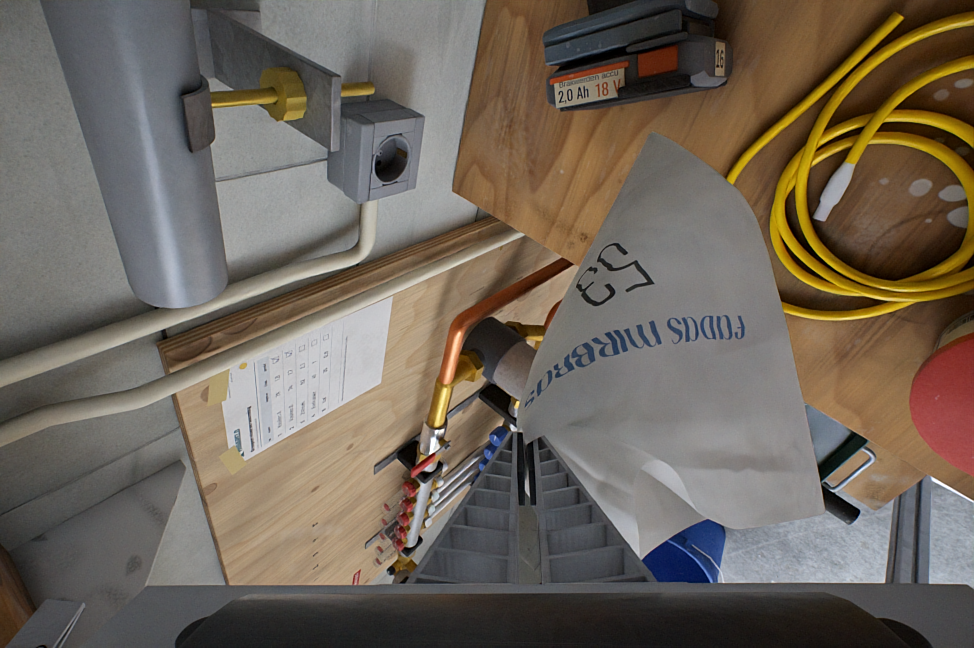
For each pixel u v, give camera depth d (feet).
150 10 0.614
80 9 0.587
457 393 3.011
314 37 1.195
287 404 1.796
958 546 3.854
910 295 1.092
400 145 1.448
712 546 4.864
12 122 0.872
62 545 1.363
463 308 2.452
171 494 1.528
